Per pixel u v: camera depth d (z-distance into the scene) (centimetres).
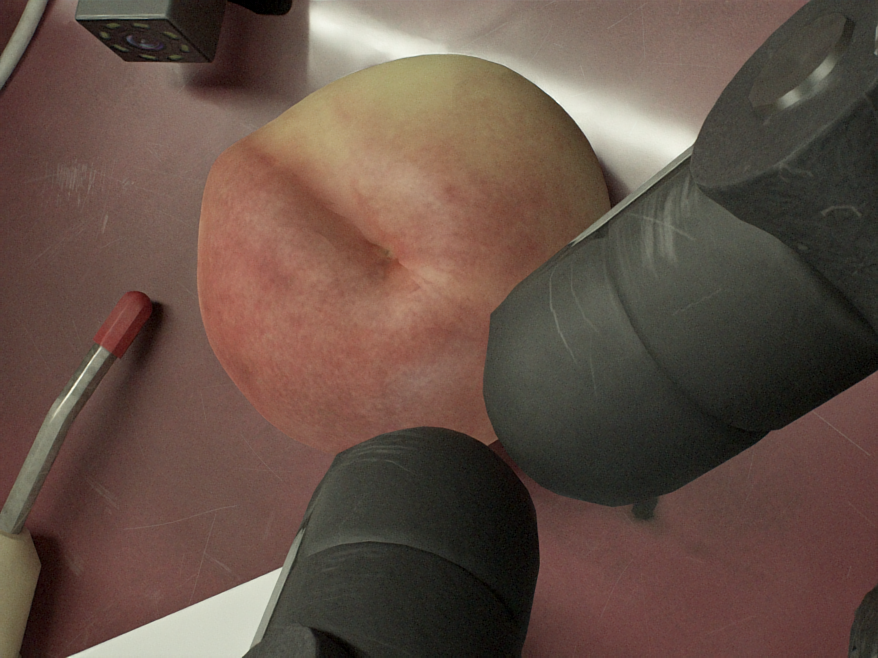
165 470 29.5
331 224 20.5
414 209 20.2
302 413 21.5
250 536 28.8
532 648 26.8
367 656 6.2
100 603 30.0
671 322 6.0
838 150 5.1
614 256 6.3
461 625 6.5
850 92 5.0
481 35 27.3
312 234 20.3
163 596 29.5
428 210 20.1
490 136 20.6
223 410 29.0
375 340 20.3
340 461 7.9
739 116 5.9
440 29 27.5
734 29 25.6
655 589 26.0
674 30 26.0
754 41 25.5
